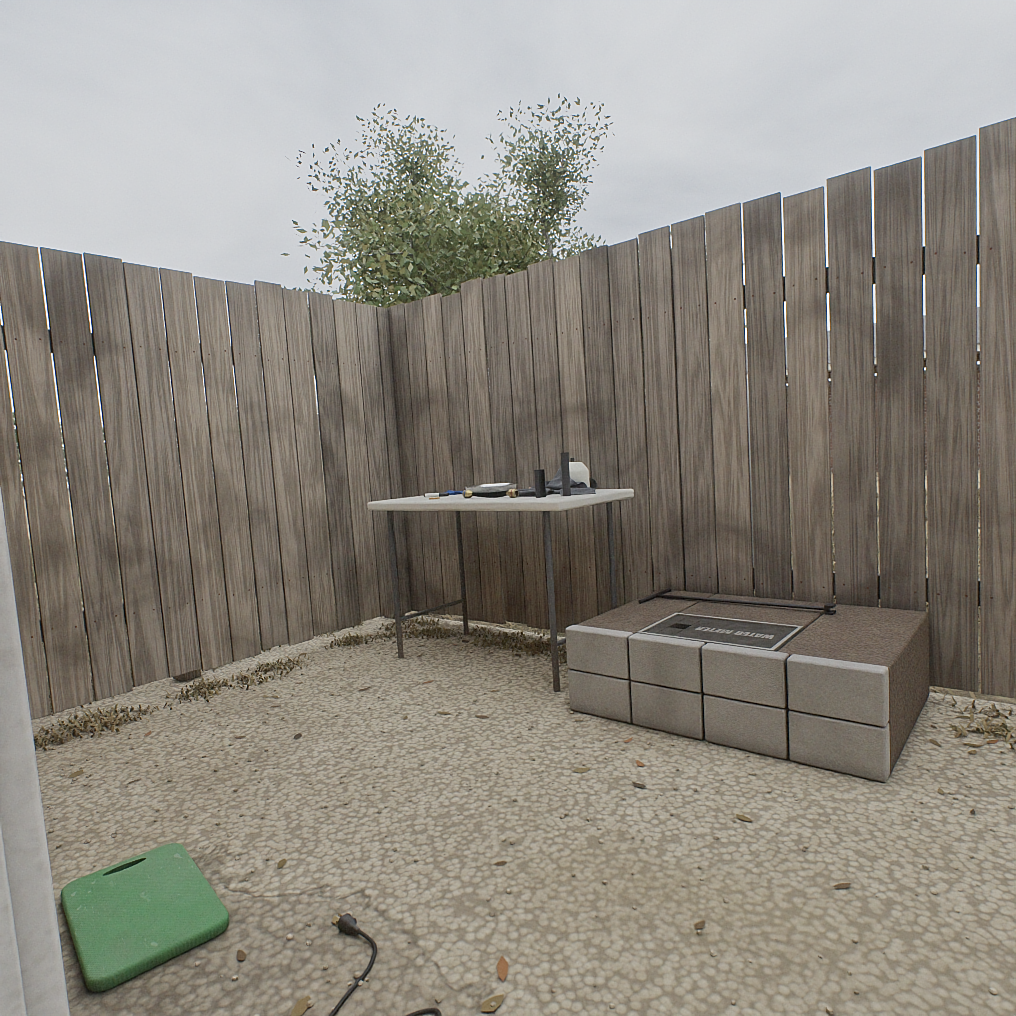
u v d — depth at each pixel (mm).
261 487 3211
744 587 2664
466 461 3552
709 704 2019
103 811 1855
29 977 166
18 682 164
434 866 1505
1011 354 2051
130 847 1664
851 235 2293
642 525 2926
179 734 2376
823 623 2195
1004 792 1657
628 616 2451
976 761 1819
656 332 2788
